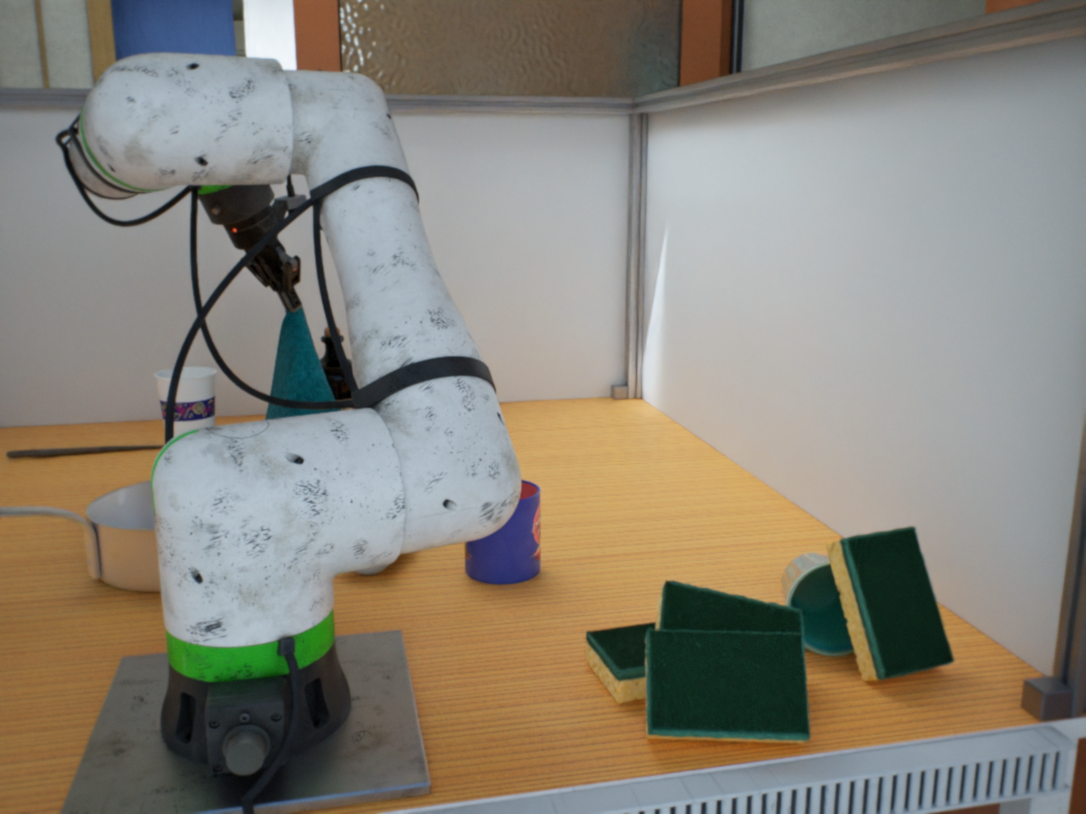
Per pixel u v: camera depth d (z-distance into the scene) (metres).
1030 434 0.931
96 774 0.759
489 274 1.973
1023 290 0.931
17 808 0.736
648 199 1.965
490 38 1.978
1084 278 0.856
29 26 3.212
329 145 0.974
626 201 2.001
